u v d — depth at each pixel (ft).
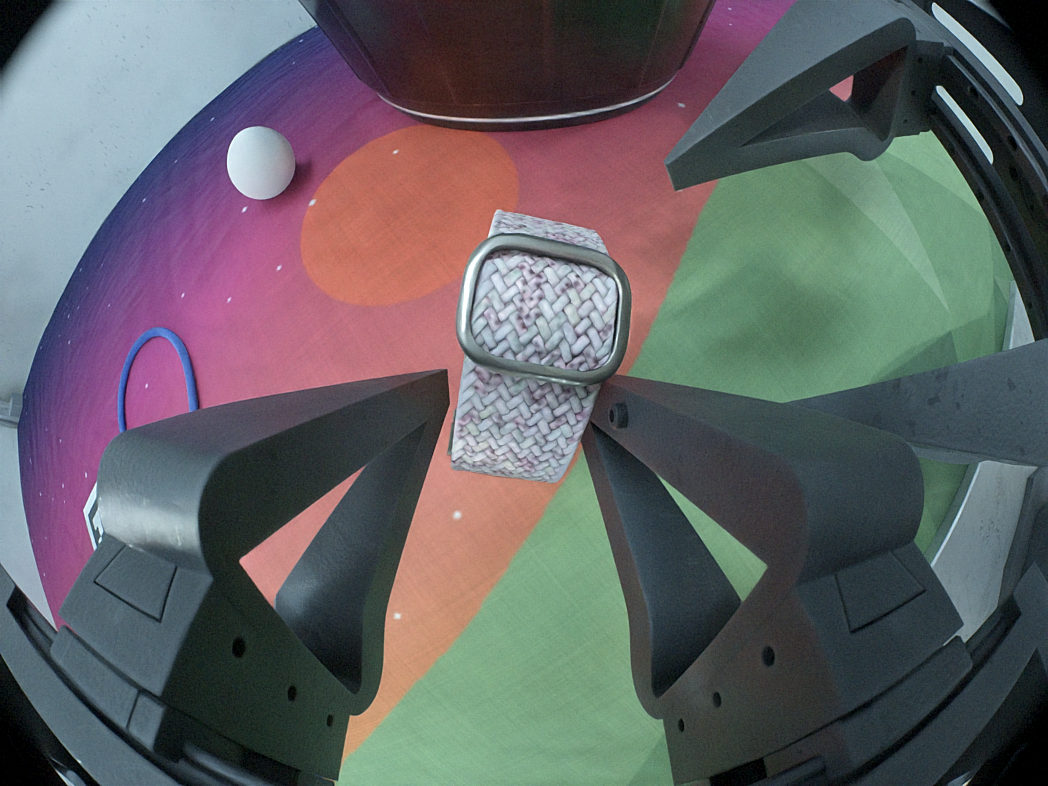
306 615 0.165
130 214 0.772
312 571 0.180
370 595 0.176
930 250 0.519
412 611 0.495
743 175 0.578
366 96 0.698
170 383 0.605
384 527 0.205
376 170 0.639
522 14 0.330
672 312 0.541
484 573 0.498
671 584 0.179
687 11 0.344
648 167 0.592
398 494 0.223
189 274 0.653
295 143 0.691
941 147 0.576
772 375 0.512
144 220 0.741
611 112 0.591
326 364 0.572
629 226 0.572
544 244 0.206
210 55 0.672
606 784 0.410
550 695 0.456
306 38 0.844
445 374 0.312
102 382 0.643
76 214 0.663
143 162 0.802
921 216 0.535
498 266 0.206
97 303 0.711
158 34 0.415
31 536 0.612
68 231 0.669
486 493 0.518
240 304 0.614
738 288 0.540
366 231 0.611
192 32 0.524
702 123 0.195
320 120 0.698
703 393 0.183
